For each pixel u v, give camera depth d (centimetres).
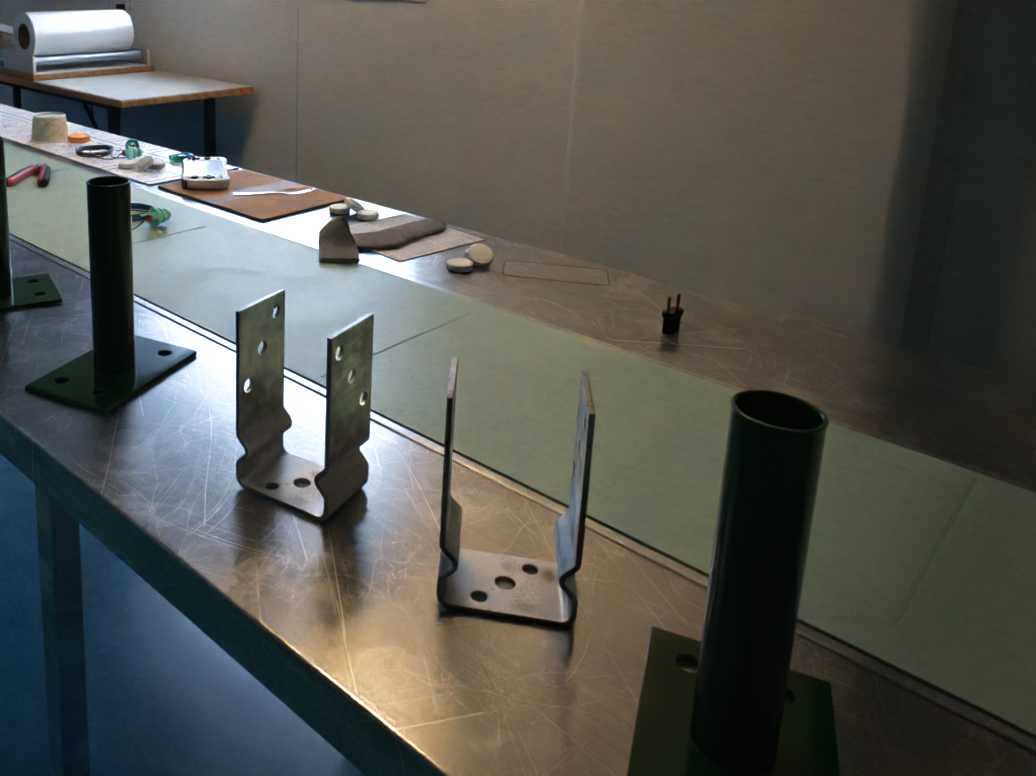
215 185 163.0
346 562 63.2
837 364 96.2
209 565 62.7
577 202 205.0
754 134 174.6
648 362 95.4
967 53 163.2
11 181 164.4
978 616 58.6
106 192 85.8
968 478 74.5
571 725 49.9
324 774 133.9
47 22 314.1
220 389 88.4
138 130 369.3
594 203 201.9
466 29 243.4
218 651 157.4
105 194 85.8
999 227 163.8
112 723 142.4
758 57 172.0
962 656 55.1
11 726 141.6
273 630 56.7
